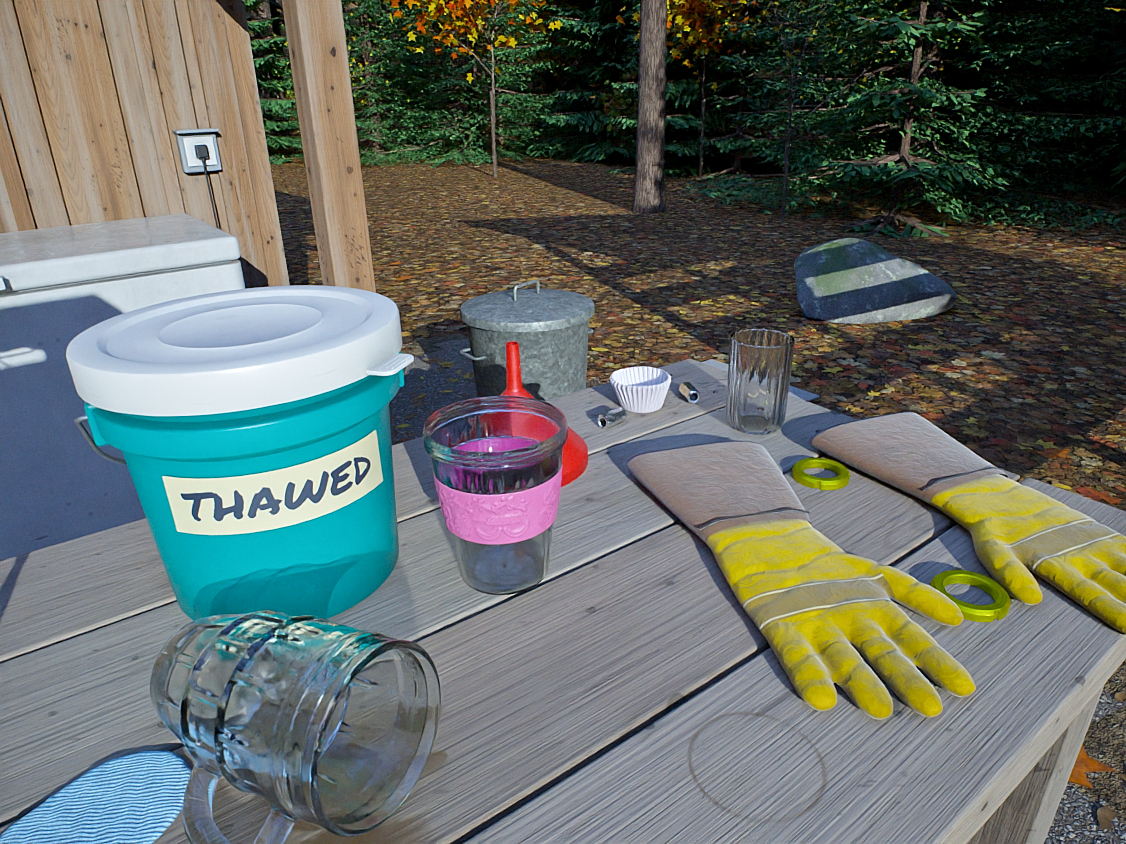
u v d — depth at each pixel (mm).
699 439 778
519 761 402
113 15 2025
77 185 2102
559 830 362
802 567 532
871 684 428
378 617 518
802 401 869
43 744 414
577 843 356
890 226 6699
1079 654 467
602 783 388
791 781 386
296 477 461
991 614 497
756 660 471
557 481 519
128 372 406
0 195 2000
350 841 357
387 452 536
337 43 1407
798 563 536
